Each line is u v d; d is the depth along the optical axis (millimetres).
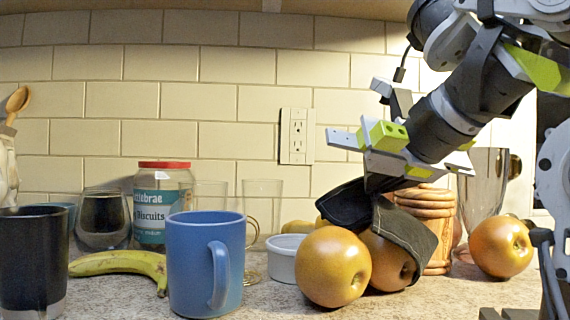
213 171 629
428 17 288
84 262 383
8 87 588
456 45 275
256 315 315
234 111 629
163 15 613
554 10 181
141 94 613
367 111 652
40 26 590
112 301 327
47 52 593
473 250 424
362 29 646
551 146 196
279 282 403
